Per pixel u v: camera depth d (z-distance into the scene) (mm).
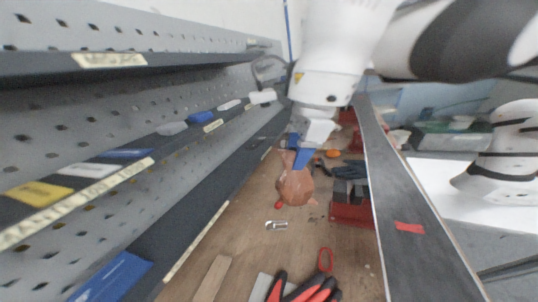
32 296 215
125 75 247
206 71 458
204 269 410
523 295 779
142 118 318
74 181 187
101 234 276
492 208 508
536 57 133
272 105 937
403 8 154
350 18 148
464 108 2052
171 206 394
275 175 717
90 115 251
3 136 187
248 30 667
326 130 226
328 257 389
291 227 476
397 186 370
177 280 397
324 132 228
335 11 149
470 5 117
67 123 230
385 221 300
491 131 1704
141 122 317
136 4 307
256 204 580
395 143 792
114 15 267
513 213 485
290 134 320
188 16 409
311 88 197
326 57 175
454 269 222
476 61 131
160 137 295
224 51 520
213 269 389
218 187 433
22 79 138
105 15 257
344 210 443
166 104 360
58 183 190
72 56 143
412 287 214
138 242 317
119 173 182
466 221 488
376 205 333
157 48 333
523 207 496
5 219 141
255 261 407
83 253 257
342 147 840
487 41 119
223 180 458
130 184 309
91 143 255
